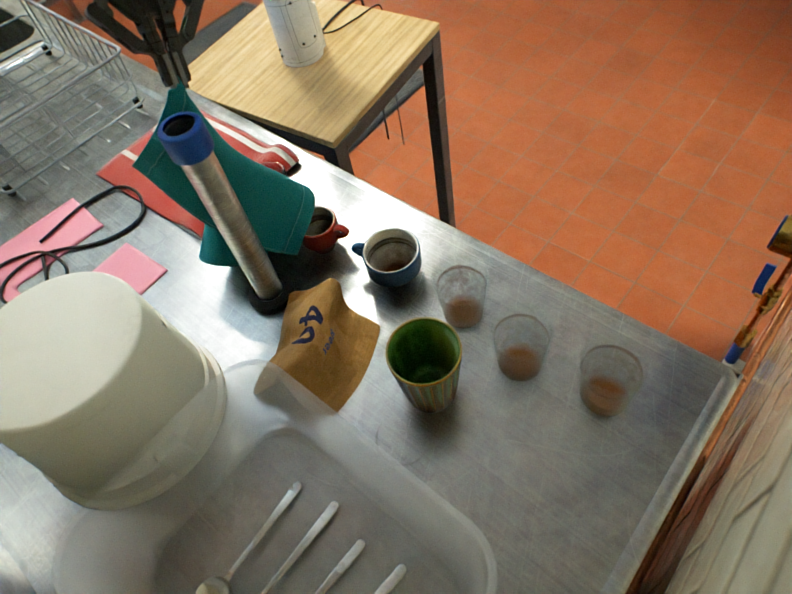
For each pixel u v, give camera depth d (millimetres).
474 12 2827
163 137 601
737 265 1818
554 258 1928
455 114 2420
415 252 824
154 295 885
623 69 2428
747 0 2563
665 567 714
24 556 686
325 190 967
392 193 2209
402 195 2195
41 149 1104
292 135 1154
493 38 2684
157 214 988
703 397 680
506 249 1977
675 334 1713
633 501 626
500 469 663
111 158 1092
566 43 2584
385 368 757
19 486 736
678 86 2321
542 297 787
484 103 2434
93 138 1145
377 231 820
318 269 870
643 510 620
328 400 734
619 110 2291
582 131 2254
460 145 2309
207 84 1255
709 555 474
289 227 836
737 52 2384
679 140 2154
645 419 674
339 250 886
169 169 711
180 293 880
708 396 680
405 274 781
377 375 753
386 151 2350
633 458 651
